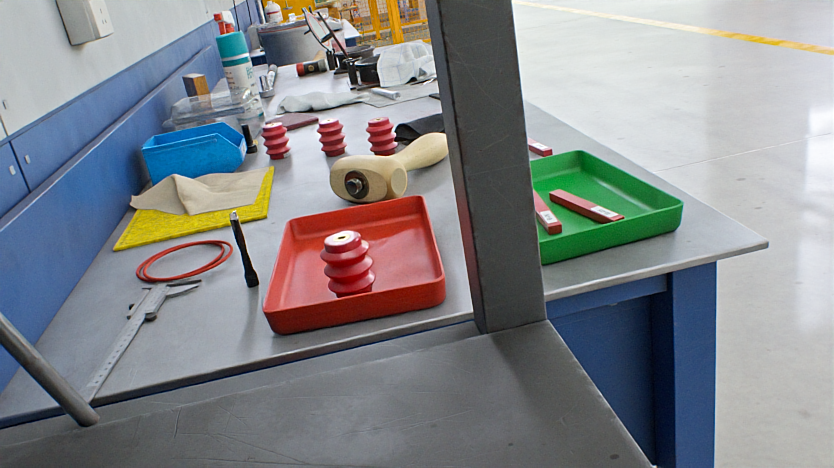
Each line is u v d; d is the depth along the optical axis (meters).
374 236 0.804
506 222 0.399
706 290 0.696
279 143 1.207
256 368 0.598
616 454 0.309
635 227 0.671
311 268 0.750
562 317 0.739
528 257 0.409
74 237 0.854
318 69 2.120
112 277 0.833
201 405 0.402
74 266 0.835
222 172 1.182
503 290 0.415
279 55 2.734
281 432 0.366
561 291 0.621
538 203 0.783
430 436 0.343
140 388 0.587
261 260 0.803
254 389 0.408
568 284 0.626
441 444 0.336
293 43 2.705
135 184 1.155
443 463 0.323
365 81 1.776
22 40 0.897
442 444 0.336
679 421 0.754
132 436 0.384
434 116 1.201
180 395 0.434
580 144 1.007
